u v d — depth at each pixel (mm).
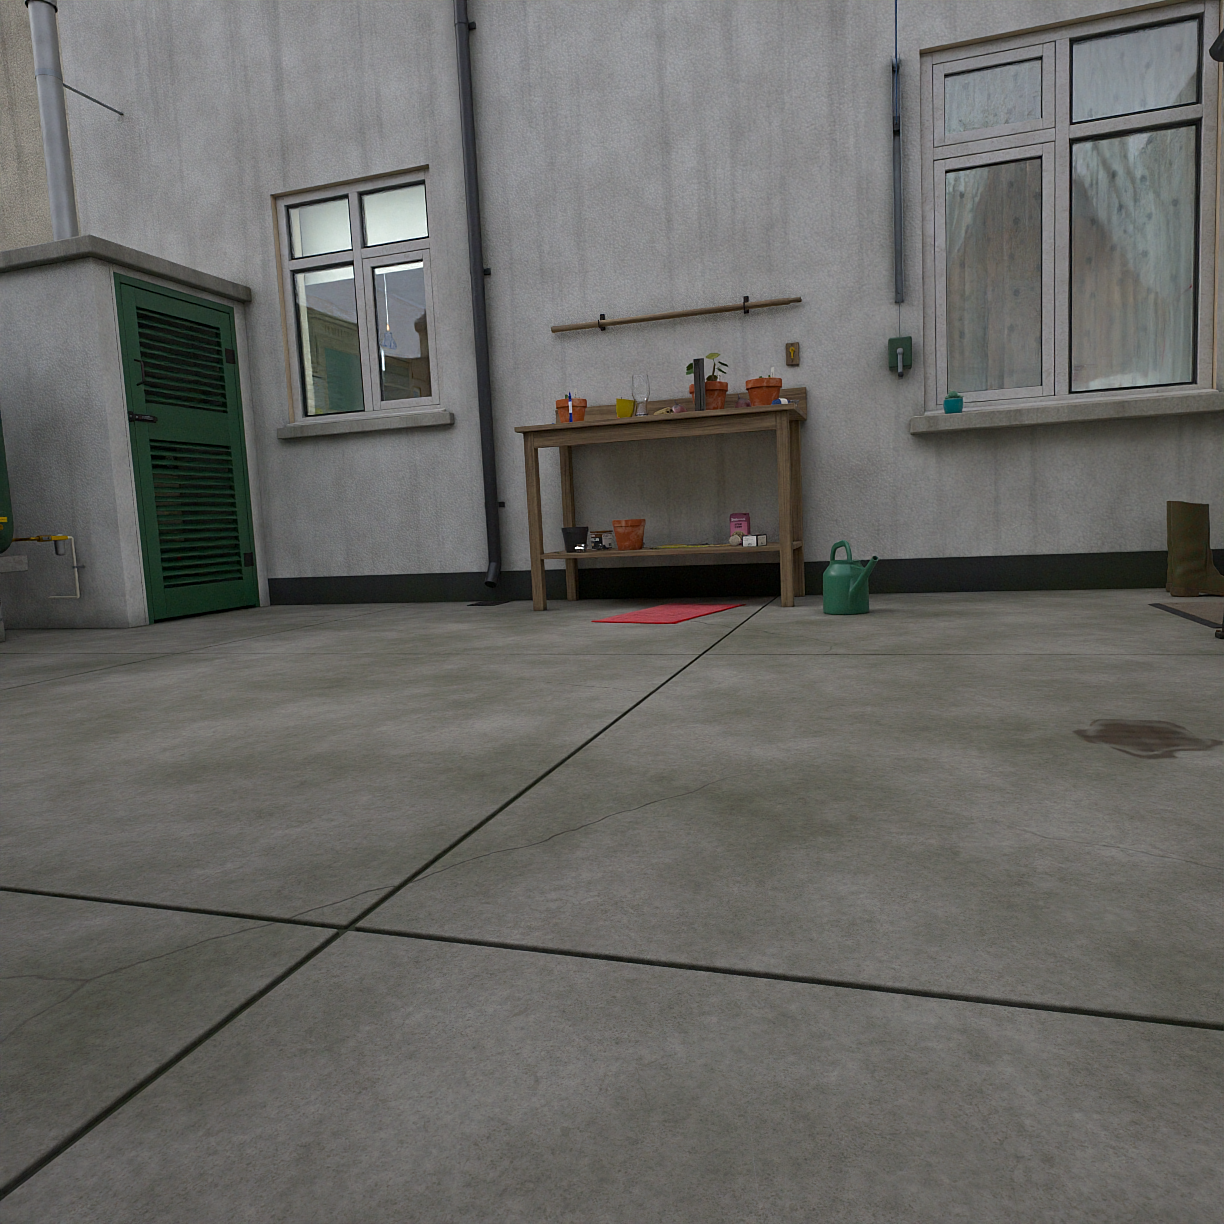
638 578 4508
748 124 4103
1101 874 972
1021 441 3899
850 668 2276
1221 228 3587
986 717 1695
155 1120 638
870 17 3896
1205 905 887
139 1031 755
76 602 4356
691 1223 522
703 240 4225
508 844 1151
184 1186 571
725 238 4192
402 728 1846
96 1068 705
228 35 4891
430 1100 645
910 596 3955
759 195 4123
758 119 4087
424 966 842
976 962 800
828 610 3439
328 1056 705
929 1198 531
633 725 1772
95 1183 578
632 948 857
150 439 4431
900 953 822
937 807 1210
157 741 1838
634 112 4257
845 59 3946
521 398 4598
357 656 2931
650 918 919
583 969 822
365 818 1282
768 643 2771
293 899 1011
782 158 4074
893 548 4115
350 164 4750
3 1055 729
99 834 1270
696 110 4168
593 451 4510
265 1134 617
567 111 4357
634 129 4266
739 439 4277
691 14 4127
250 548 5083
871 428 4086
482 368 4560
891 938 852
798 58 4006
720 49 4104
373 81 4656
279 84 4828
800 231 4085
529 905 965
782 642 2778
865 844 1091
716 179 4175
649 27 4192
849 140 3978
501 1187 557
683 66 4164
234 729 1916
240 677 2616
